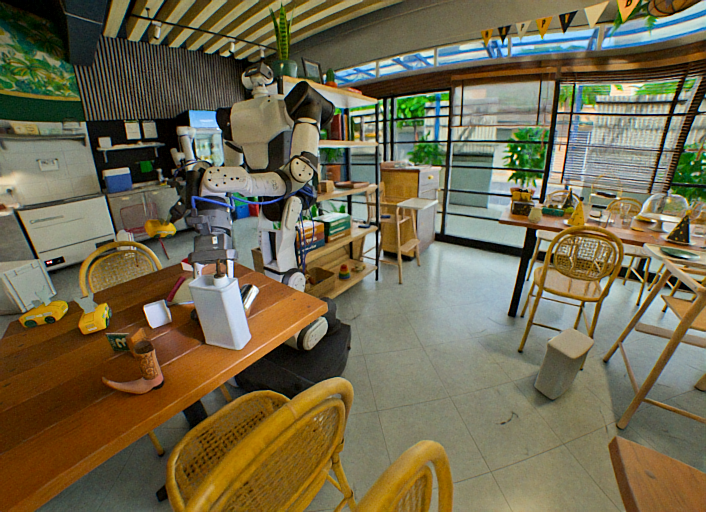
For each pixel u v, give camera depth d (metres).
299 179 0.757
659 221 1.402
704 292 0.750
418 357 1.544
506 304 2.038
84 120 3.059
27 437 0.343
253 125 0.874
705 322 0.817
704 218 1.683
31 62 2.519
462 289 2.304
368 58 3.360
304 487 0.451
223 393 1.199
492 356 1.509
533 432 1.022
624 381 1.189
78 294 2.247
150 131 3.857
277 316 0.724
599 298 1.231
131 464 0.879
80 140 3.076
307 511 0.792
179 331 0.650
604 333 1.584
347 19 3.030
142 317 0.703
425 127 5.956
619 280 2.278
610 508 0.708
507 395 1.233
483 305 2.044
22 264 1.957
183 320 0.698
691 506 0.258
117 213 3.225
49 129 2.649
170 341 0.610
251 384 1.183
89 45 2.427
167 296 0.825
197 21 2.669
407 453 0.280
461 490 0.839
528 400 1.187
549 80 2.198
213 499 0.238
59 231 2.671
